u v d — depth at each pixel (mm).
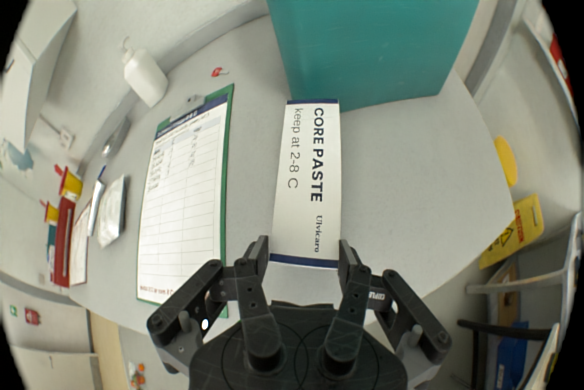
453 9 81
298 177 159
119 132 368
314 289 185
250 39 348
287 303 78
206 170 257
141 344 1114
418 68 167
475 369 377
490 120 633
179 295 71
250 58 322
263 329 53
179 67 407
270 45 322
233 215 231
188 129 297
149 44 346
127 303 236
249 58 323
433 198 176
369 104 225
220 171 250
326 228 142
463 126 185
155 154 309
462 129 184
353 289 74
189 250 227
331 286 182
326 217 144
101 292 266
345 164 216
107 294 257
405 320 64
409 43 137
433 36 121
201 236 229
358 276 91
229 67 330
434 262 157
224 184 244
